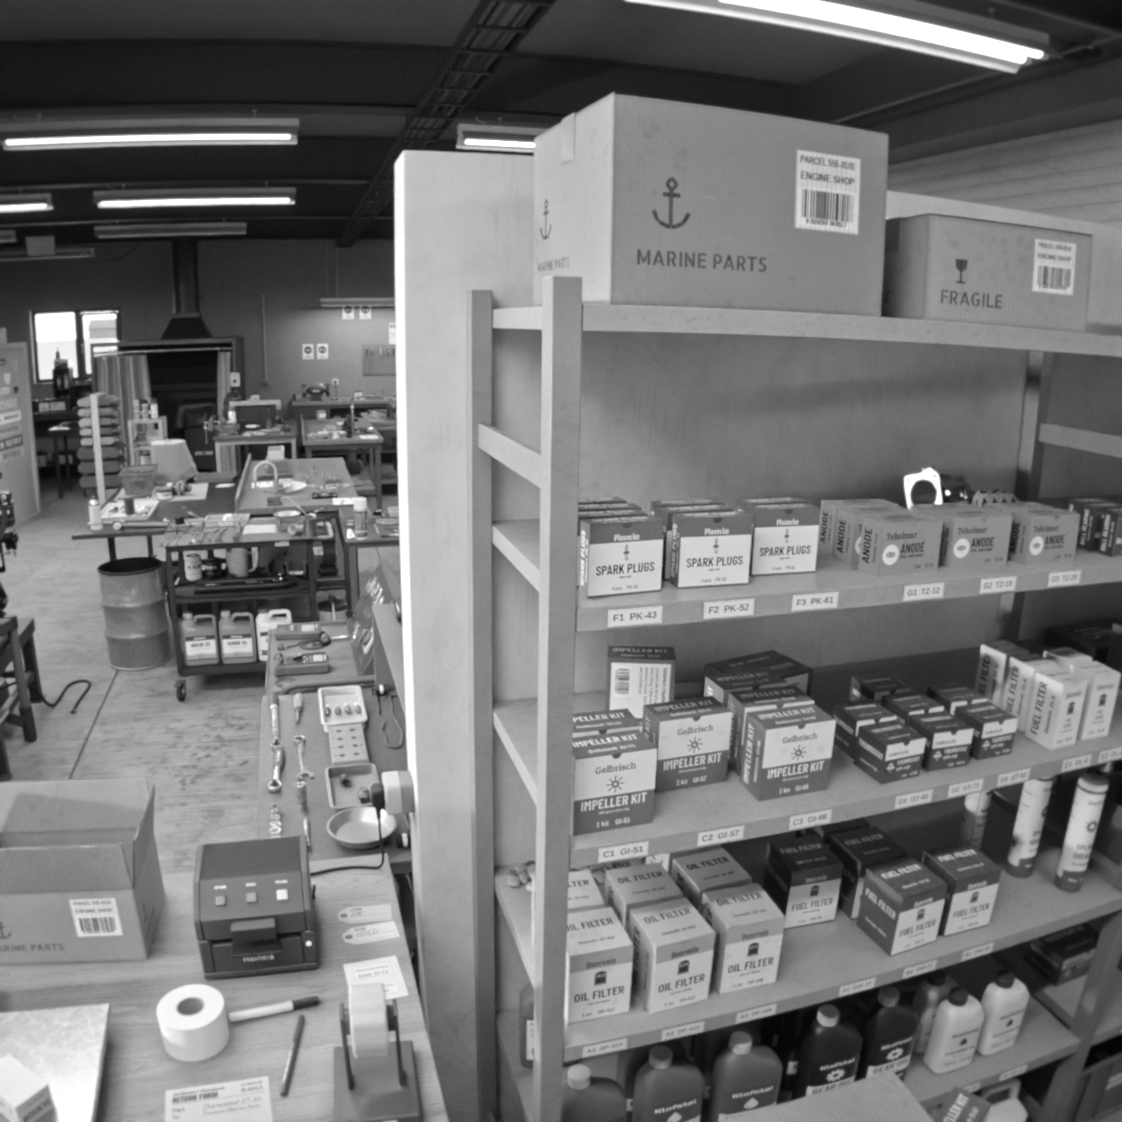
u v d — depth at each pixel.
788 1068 1.551
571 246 1.148
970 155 4.159
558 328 0.978
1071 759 1.378
